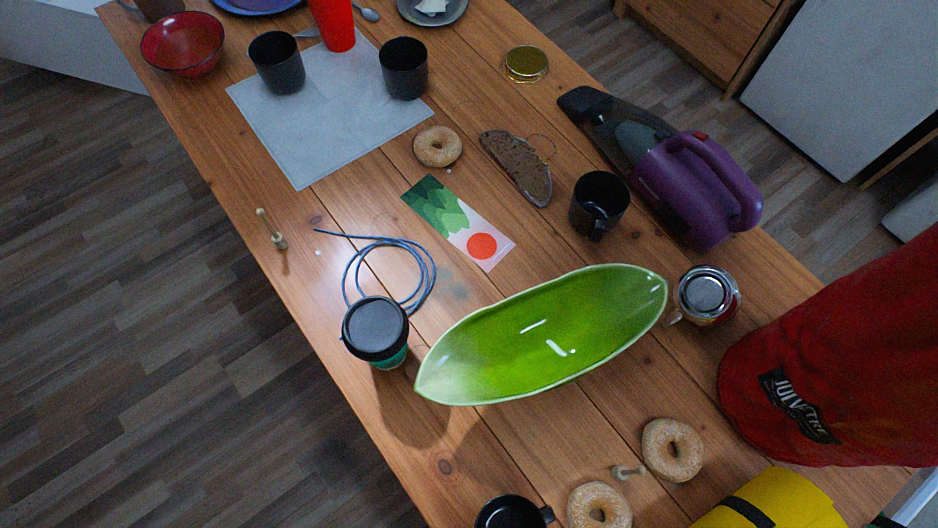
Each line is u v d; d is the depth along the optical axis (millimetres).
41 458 1428
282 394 1499
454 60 1014
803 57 1613
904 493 1390
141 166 1828
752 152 1851
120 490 1394
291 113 959
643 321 682
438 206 876
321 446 1440
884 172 1684
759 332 669
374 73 998
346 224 863
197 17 997
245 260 1676
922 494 1387
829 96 1616
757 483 631
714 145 730
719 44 1797
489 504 652
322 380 1516
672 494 693
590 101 913
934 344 404
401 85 918
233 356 1545
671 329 788
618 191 818
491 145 909
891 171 1817
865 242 1701
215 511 1372
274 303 1615
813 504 582
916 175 1810
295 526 1358
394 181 898
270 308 1608
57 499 1385
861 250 1689
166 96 978
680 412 737
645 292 708
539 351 745
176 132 943
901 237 1651
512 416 735
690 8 1810
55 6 1507
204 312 1602
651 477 702
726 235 775
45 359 1542
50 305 1613
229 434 1453
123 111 1931
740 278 822
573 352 735
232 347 1557
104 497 1387
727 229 766
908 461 510
